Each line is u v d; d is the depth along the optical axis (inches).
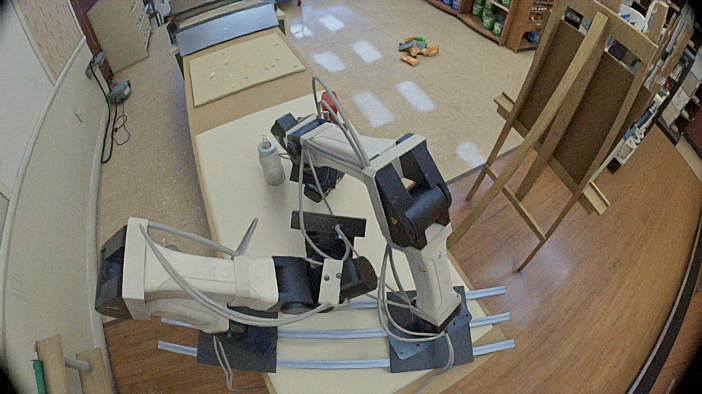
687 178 80.03
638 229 66.20
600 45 20.46
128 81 102.15
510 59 119.15
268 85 46.09
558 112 33.01
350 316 26.15
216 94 44.51
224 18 55.70
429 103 95.73
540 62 30.76
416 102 95.80
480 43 126.05
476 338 24.38
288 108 42.55
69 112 64.65
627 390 38.19
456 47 121.14
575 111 29.28
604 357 45.81
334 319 25.97
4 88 32.32
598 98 25.20
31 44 42.30
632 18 51.29
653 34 13.53
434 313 18.85
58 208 50.43
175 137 87.03
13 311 24.51
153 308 12.65
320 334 24.52
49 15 50.61
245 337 23.35
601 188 76.09
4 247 27.18
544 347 50.44
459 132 88.05
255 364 22.28
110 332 50.48
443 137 86.57
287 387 22.03
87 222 62.88
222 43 56.29
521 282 60.24
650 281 55.21
